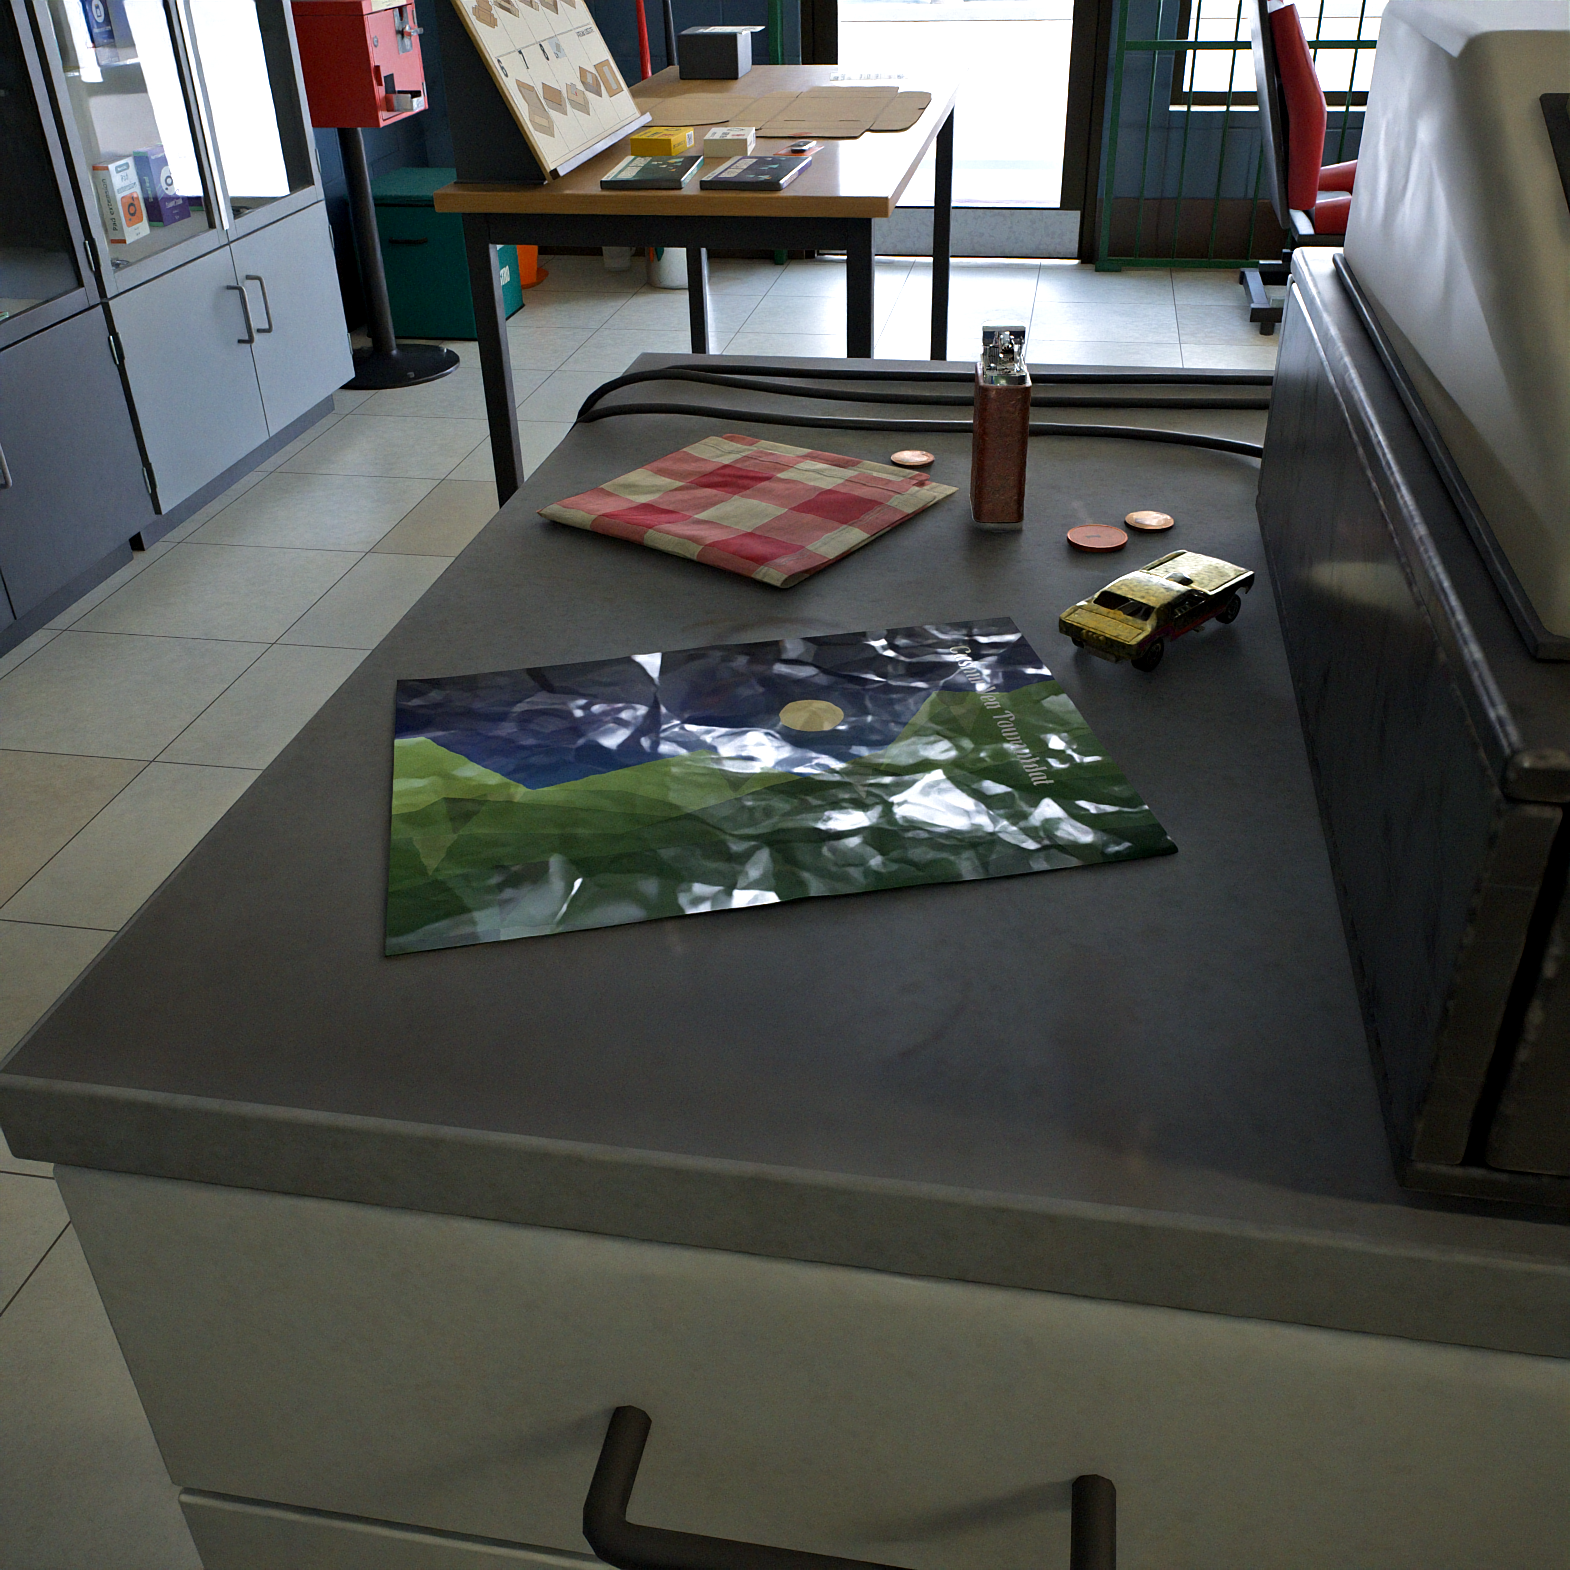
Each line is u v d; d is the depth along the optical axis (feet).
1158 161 15.130
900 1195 1.014
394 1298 1.187
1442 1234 0.970
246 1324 1.241
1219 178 14.903
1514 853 0.836
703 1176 1.038
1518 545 0.953
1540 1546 1.094
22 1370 4.533
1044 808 1.399
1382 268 1.449
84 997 1.205
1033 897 1.287
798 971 1.211
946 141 9.362
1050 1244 1.011
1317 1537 1.134
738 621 1.757
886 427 2.293
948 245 9.681
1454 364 1.148
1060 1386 1.099
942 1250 1.033
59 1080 1.124
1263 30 12.220
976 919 1.263
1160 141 15.033
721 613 1.776
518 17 6.355
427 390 12.657
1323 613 1.399
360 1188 1.110
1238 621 1.725
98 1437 4.334
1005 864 1.324
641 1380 1.184
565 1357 1.187
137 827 7.058
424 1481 1.313
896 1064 1.116
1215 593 1.658
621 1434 1.181
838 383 2.514
